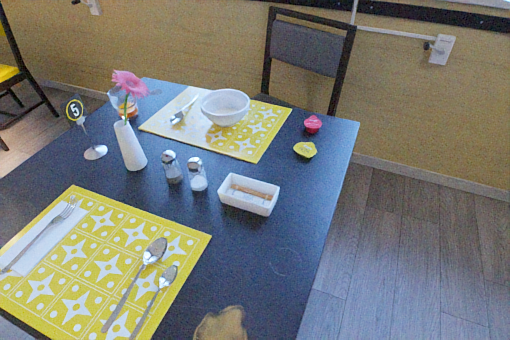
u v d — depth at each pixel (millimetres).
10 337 1122
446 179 1667
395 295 1245
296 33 1328
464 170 1603
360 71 1476
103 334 457
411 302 1221
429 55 1305
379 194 1658
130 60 2030
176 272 528
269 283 524
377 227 1498
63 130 2120
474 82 1302
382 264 1350
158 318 476
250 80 1765
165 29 1755
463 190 1669
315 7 1361
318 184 697
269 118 885
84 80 2370
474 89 1321
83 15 1924
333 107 1379
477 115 1389
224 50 1698
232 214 636
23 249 559
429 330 1139
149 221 617
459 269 1324
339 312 1198
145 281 522
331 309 1208
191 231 599
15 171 735
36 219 620
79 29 2021
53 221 604
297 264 550
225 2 1508
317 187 690
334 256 1383
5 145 1926
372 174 1773
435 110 1455
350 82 1535
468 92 1339
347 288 1271
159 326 472
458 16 1157
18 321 474
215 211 642
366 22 1319
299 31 1315
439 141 1552
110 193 680
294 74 1629
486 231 1469
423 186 1699
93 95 2428
